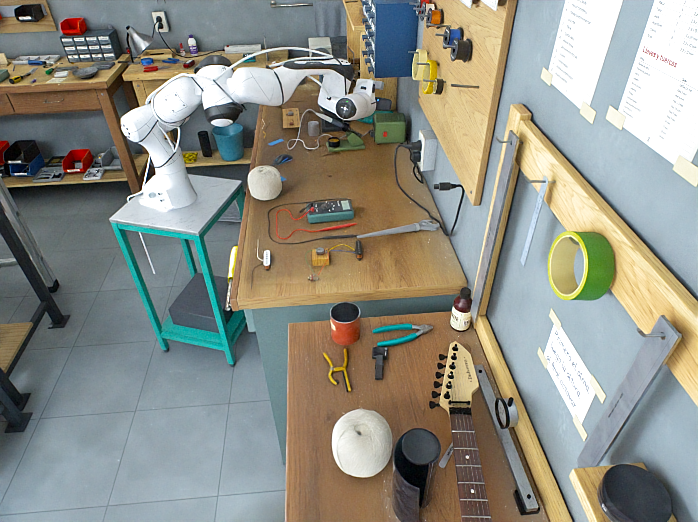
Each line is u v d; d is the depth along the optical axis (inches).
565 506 32.57
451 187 49.49
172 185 71.72
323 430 39.52
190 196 74.27
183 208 73.60
